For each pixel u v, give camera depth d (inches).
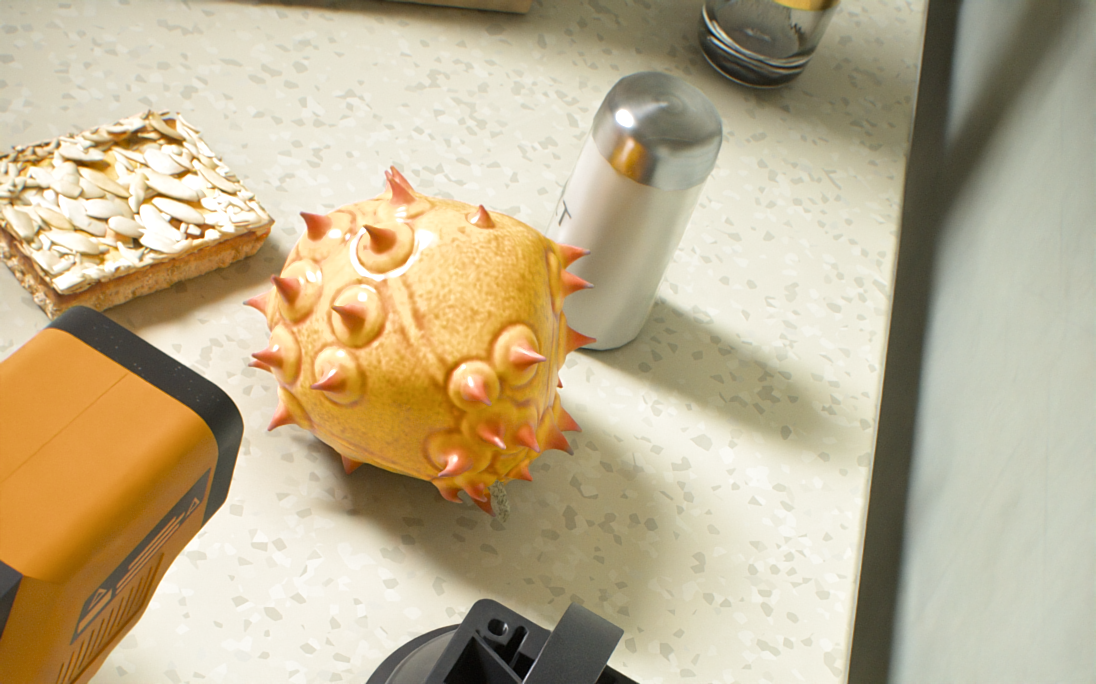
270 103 25.13
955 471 24.27
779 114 28.08
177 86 24.83
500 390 19.76
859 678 25.32
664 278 23.86
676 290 25.23
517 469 20.69
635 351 24.35
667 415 23.85
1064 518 19.97
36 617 13.01
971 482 23.47
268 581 20.69
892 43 29.97
